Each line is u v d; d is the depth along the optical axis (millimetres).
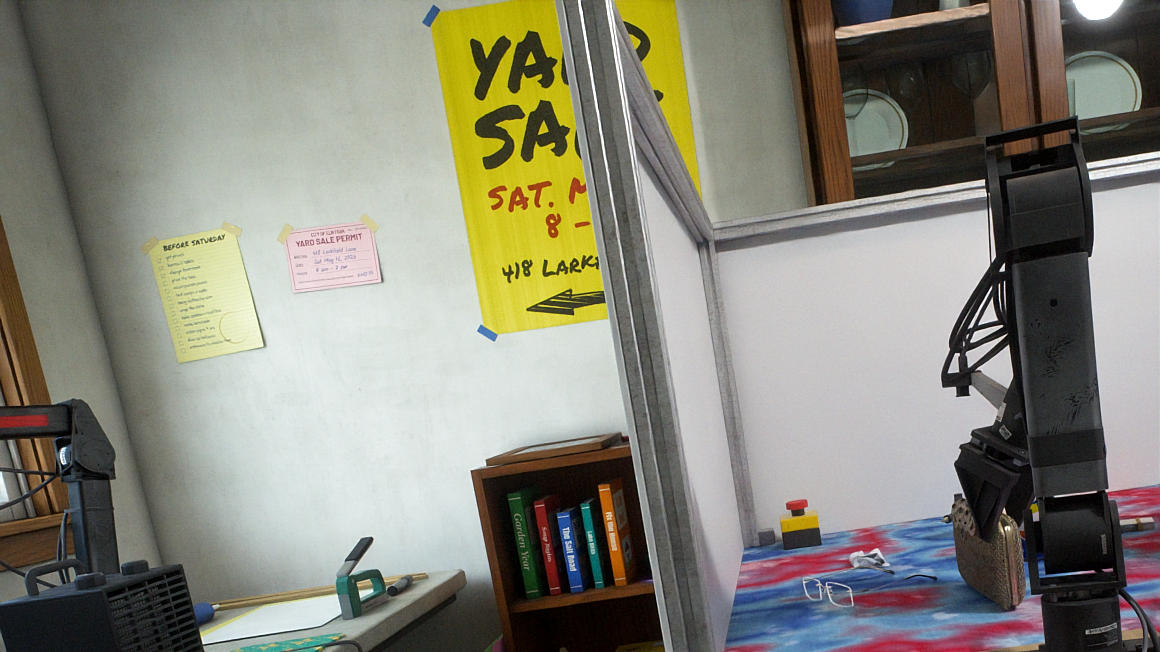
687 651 745
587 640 2450
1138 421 1812
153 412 2383
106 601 1230
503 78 2238
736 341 1795
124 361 2363
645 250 693
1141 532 1444
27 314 2121
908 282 1773
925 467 1831
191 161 2280
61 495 2124
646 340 710
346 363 2357
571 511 2171
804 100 1939
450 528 2424
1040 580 853
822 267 1770
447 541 2430
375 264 2312
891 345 1793
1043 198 779
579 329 2336
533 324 2334
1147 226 1751
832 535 1827
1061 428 817
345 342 2348
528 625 2277
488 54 2229
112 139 2273
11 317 2055
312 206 2294
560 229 2294
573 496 2386
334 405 2375
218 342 2350
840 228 1758
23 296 2117
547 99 2244
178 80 2249
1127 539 1412
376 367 2357
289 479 2408
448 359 2352
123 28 2231
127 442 2384
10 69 2173
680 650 744
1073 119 824
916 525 1796
